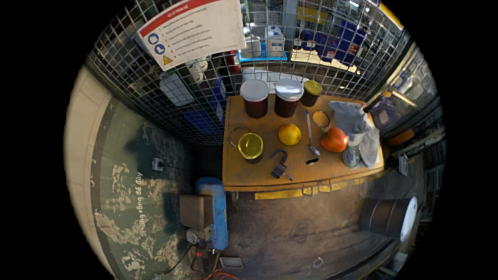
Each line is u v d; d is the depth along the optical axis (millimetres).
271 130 405
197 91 530
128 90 324
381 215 623
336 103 418
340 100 429
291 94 303
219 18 176
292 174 358
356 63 1178
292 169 362
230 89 1415
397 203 486
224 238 806
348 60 1370
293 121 410
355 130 362
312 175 351
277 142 391
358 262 695
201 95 579
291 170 362
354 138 345
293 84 315
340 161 355
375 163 334
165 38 182
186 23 163
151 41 166
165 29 152
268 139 396
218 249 725
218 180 967
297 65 1689
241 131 411
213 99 926
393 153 1058
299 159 370
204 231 658
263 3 5507
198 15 150
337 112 396
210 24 189
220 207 873
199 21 170
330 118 405
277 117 418
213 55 873
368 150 352
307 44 1508
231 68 1179
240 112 434
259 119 420
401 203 427
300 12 1113
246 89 318
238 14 172
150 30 126
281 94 305
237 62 1121
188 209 626
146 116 553
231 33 230
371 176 1098
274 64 1710
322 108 420
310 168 358
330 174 346
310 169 358
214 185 892
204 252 592
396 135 931
